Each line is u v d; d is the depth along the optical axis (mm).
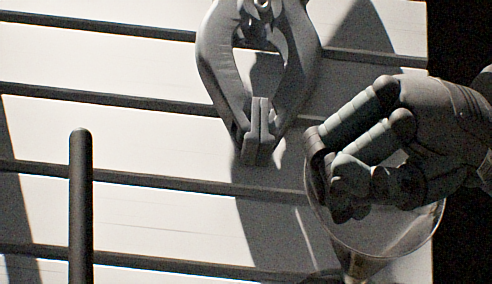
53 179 945
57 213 932
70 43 1006
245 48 1028
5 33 1006
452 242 1843
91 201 656
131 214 936
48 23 1023
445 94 629
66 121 970
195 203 944
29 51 999
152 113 979
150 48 1009
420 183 612
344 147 620
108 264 929
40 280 905
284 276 926
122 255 921
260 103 958
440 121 616
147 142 967
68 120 971
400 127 603
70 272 635
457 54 2007
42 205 934
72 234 644
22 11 1017
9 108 972
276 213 945
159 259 921
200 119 980
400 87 620
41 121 969
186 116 980
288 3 1000
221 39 976
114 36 1012
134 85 991
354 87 1004
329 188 609
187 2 1033
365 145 607
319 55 985
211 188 959
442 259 1829
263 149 944
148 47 1009
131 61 1001
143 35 1025
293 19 994
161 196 945
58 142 961
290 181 959
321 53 988
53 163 952
